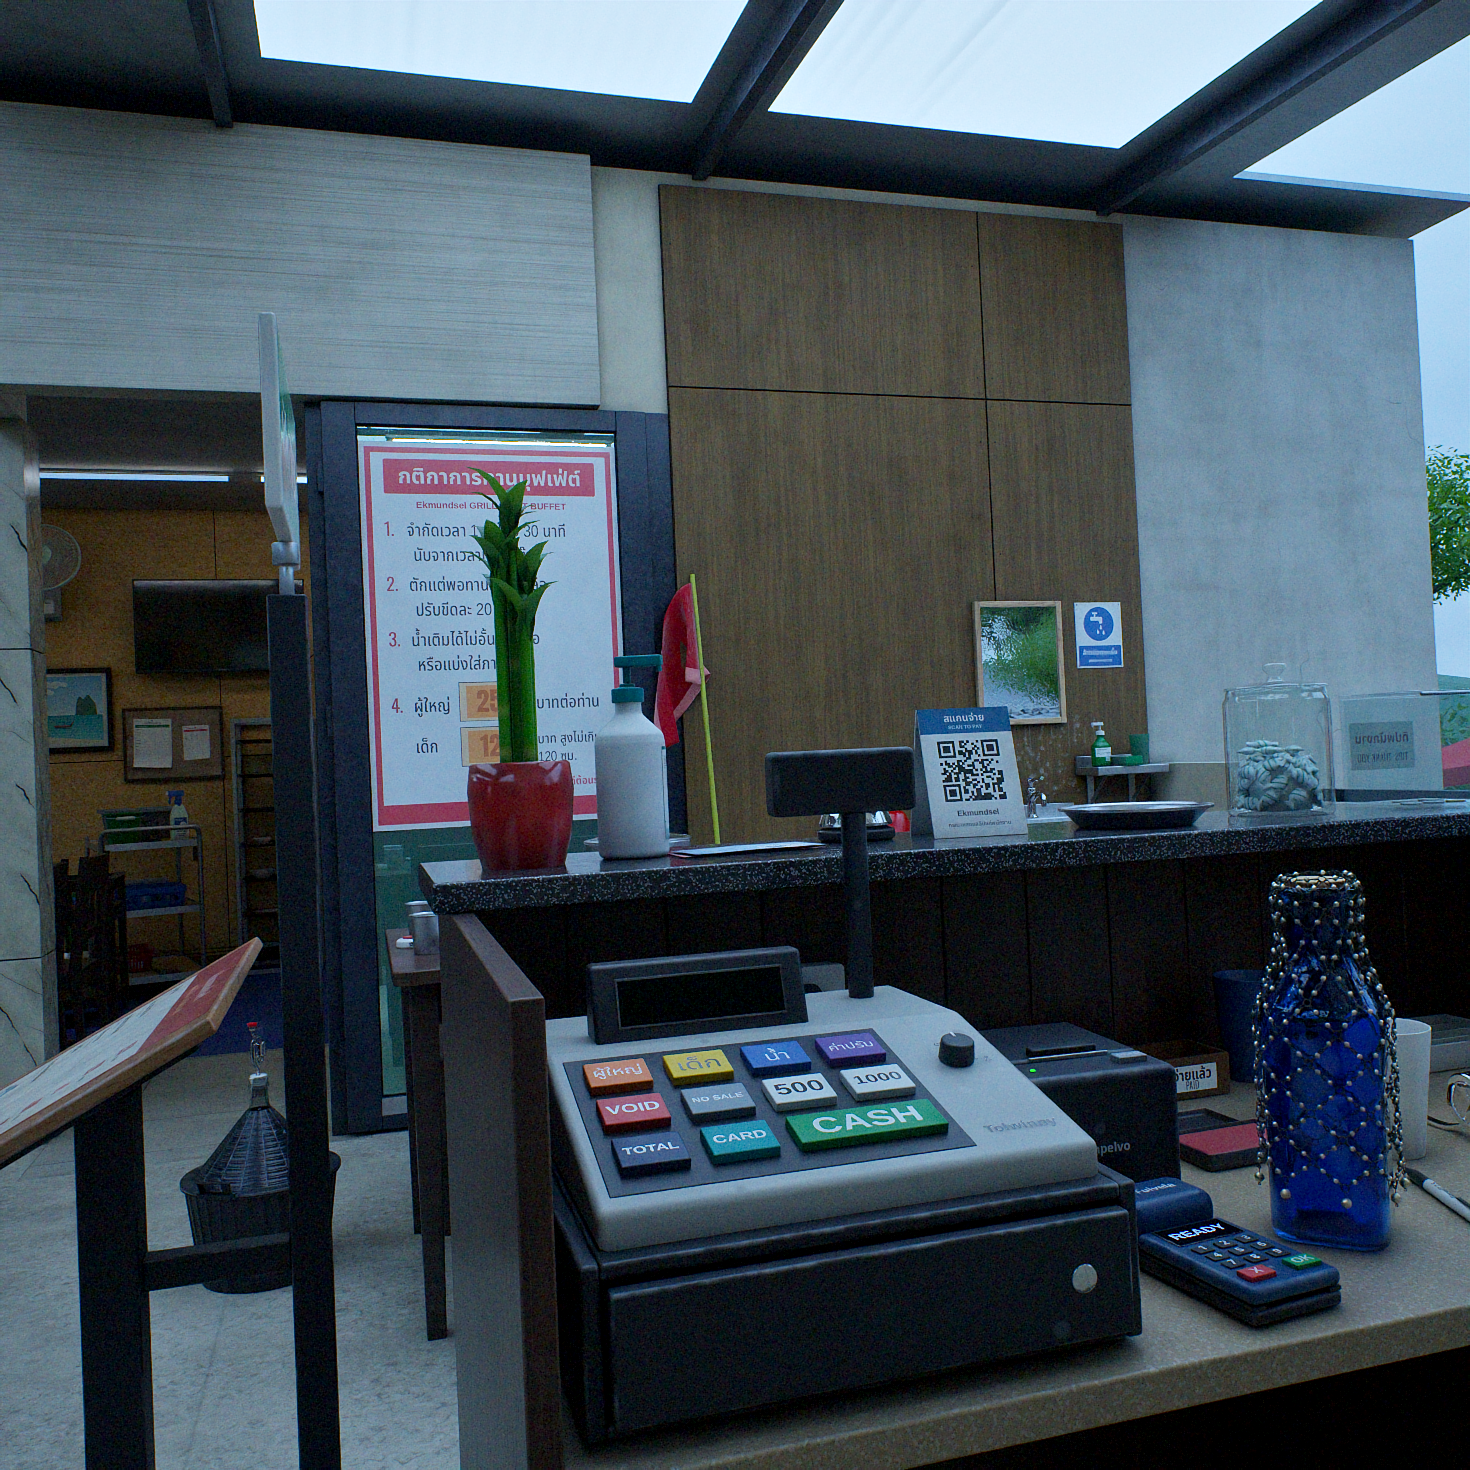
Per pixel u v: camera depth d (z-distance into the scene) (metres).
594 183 4.443
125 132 3.945
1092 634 4.924
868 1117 0.849
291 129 4.085
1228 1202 1.072
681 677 4.457
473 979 0.912
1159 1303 0.886
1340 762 5.263
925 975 1.429
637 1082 0.889
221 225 4.016
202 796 7.851
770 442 4.577
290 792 1.074
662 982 0.991
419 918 2.788
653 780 1.294
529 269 4.289
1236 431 5.167
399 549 4.186
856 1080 0.898
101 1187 1.019
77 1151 1.014
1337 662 5.274
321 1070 1.074
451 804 4.208
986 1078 0.922
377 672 4.154
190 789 7.833
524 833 1.220
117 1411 1.017
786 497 4.588
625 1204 0.757
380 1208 3.406
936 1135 0.841
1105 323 4.985
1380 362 5.383
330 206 4.112
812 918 1.393
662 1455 0.721
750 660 4.531
